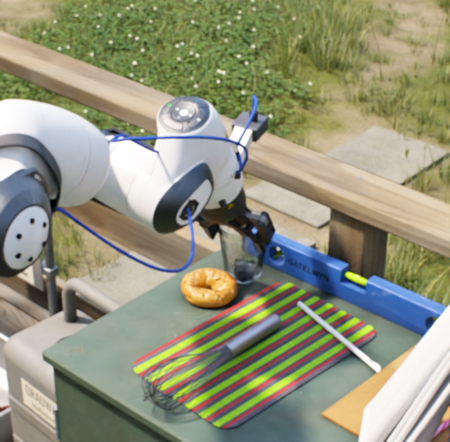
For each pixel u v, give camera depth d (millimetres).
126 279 4081
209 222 1748
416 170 4781
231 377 1625
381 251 1834
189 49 5964
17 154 1217
